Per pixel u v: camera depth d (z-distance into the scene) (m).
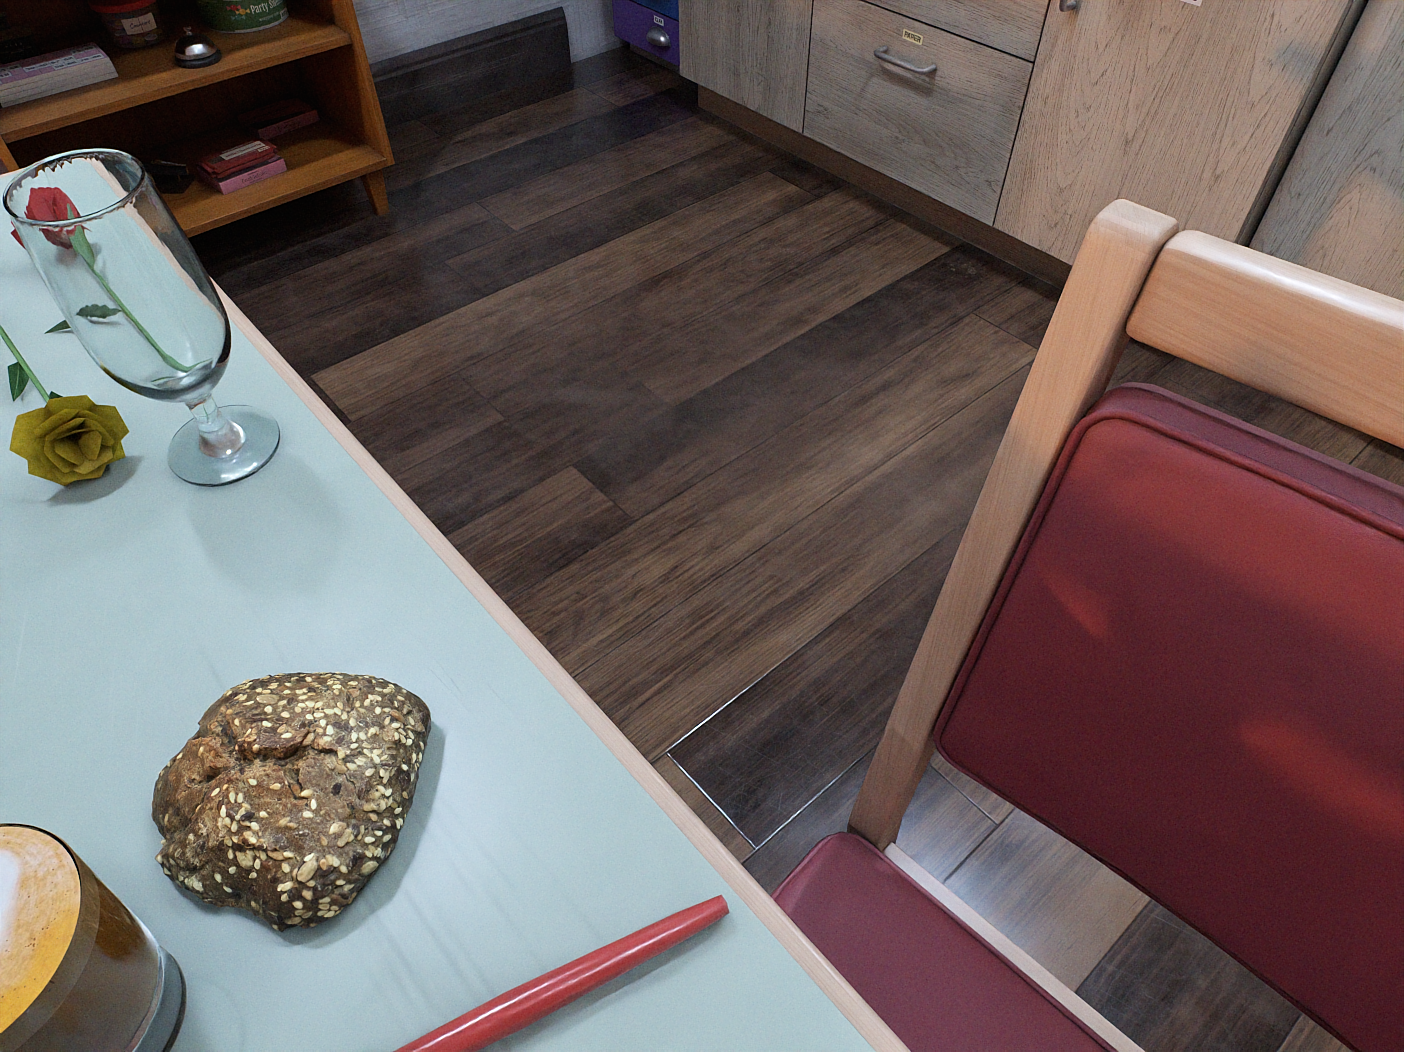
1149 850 0.509
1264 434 0.401
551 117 2.502
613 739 0.426
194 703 0.439
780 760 1.225
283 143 2.116
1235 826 0.458
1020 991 0.611
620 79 2.663
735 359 1.794
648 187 2.244
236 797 0.368
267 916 0.363
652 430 1.659
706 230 2.110
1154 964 1.051
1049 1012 0.604
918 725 0.598
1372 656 0.383
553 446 1.633
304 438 0.563
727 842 1.151
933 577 1.430
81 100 1.675
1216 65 1.446
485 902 0.376
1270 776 0.433
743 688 1.299
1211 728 0.444
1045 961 1.055
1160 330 0.394
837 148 2.141
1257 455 0.393
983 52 1.740
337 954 0.363
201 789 0.377
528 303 1.923
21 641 0.464
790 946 0.365
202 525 0.516
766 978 0.356
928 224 2.122
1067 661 0.486
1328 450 1.614
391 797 0.383
